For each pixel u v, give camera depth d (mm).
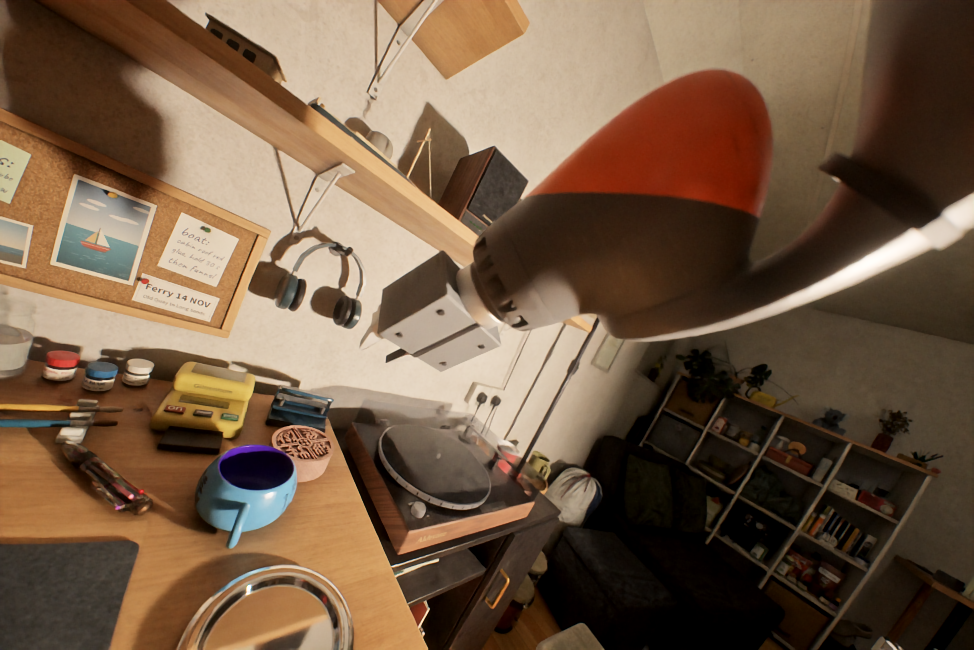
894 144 101
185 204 445
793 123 1127
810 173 1287
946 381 1739
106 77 354
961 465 1605
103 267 411
